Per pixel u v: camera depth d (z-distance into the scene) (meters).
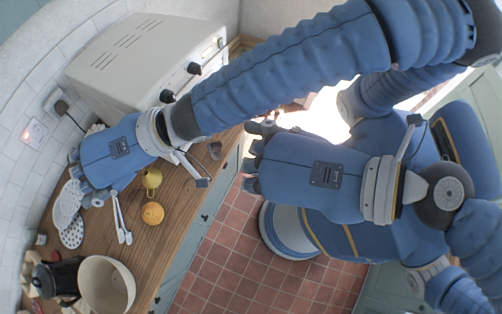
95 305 0.294
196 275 1.193
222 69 0.215
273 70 0.173
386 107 0.374
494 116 0.487
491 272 0.069
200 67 0.386
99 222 0.470
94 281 0.349
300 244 1.000
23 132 0.279
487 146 0.174
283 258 1.325
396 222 0.386
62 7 0.226
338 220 0.220
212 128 0.260
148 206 0.464
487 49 0.075
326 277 1.292
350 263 1.352
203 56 0.420
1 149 0.205
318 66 0.154
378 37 0.116
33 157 0.344
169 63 0.348
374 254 0.453
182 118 0.259
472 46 0.086
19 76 0.206
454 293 0.205
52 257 0.360
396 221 0.387
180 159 0.332
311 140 0.254
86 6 0.303
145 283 0.429
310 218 0.759
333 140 1.794
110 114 0.428
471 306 0.141
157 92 0.334
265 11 1.169
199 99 0.230
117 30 0.398
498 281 0.057
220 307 1.118
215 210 1.186
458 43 0.091
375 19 0.109
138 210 0.512
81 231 0.442
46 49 0.258
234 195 1.470
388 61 0.132
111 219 0.484
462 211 0.110
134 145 0.282
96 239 0.447
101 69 0.327
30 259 0.307
